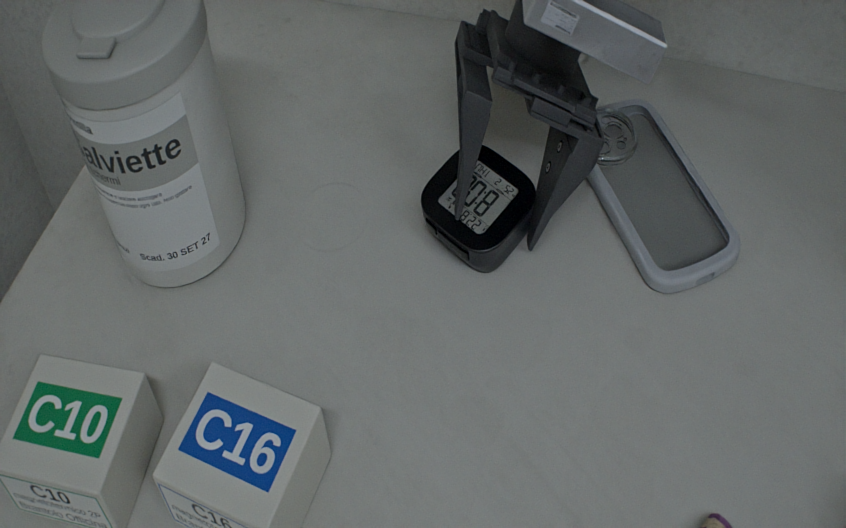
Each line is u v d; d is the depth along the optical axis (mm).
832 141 684
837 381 558
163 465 511
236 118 756
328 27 819
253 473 504
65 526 545
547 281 626
